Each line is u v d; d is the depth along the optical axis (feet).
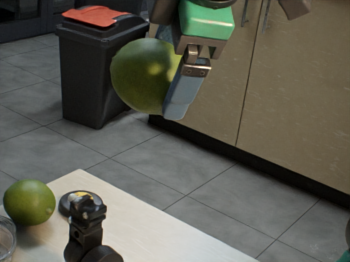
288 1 1.423
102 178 7.943
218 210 7.604
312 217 7.741
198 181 8.195
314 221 7.661
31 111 9.500
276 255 6.904
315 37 7.437
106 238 2.702
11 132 8.778
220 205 7.717
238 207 7.729
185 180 8.175
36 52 11.963
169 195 7.776
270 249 6.994
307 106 7.754
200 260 2.646
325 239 7.326
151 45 1.620
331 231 7.503
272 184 8.384
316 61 7.515
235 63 8.204
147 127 9.518
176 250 2.689
